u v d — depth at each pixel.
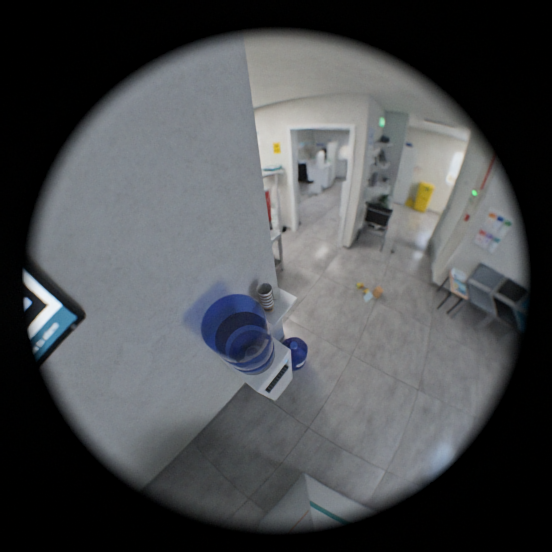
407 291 2.232
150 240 0.446
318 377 1.624
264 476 0.976
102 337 0.390
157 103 0.258
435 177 3.477
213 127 0.421
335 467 0.976
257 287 0.961
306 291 2.452
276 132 2.272
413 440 0.971
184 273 0.605
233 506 0.757
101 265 0.341
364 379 1.528
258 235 0.872
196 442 1.193
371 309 2.116
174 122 0.325
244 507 0.755
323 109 1.635
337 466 0.979
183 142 0.380
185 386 0.847
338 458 1.032
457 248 1.641
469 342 1.467
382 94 1.128
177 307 0.633
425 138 2.960
